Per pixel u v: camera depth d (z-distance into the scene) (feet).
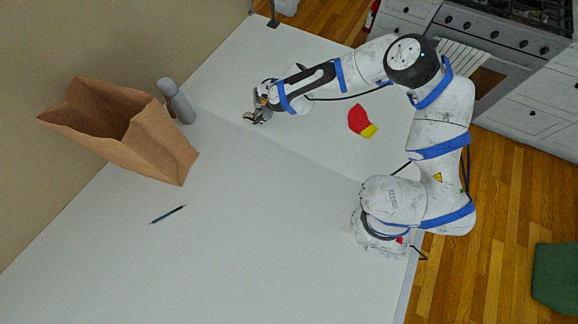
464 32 5.022
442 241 5.552
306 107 2.610
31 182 2.312
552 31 4.501
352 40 8.582
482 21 4.654
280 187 2.920
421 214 1.589
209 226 2.685
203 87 3.584
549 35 4.382
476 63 5.104
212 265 2.509
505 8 4.781
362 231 2.476
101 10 2.234
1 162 2.039
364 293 2.441
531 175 6.397
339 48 4.068
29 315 2.265
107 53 2.444
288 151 3.146
